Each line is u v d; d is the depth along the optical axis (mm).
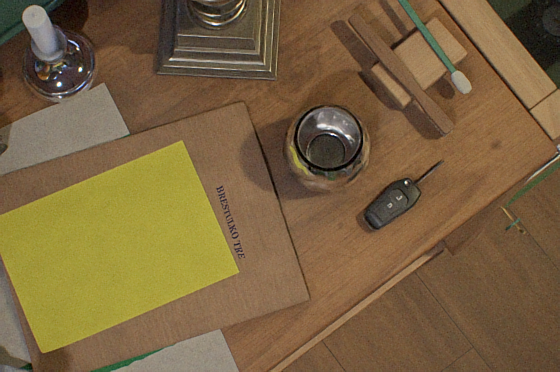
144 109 1475
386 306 2359
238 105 1471
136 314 1427
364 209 1456
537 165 1467
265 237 1444
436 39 1470
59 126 1469
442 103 1477
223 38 1425
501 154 1467
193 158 1458
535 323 2355
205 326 1426
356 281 1441
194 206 1445
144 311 1427
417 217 1454
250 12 1427
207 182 1450
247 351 1427
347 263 1445
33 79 1468
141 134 1464
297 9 1496
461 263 2374
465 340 2349
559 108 1479
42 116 1471
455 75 1457
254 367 1424
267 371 1439
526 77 1484
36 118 1470
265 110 1475
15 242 1435
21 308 1426
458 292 2365
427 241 1450
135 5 1496
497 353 2346
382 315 2357
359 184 1461
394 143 1469
